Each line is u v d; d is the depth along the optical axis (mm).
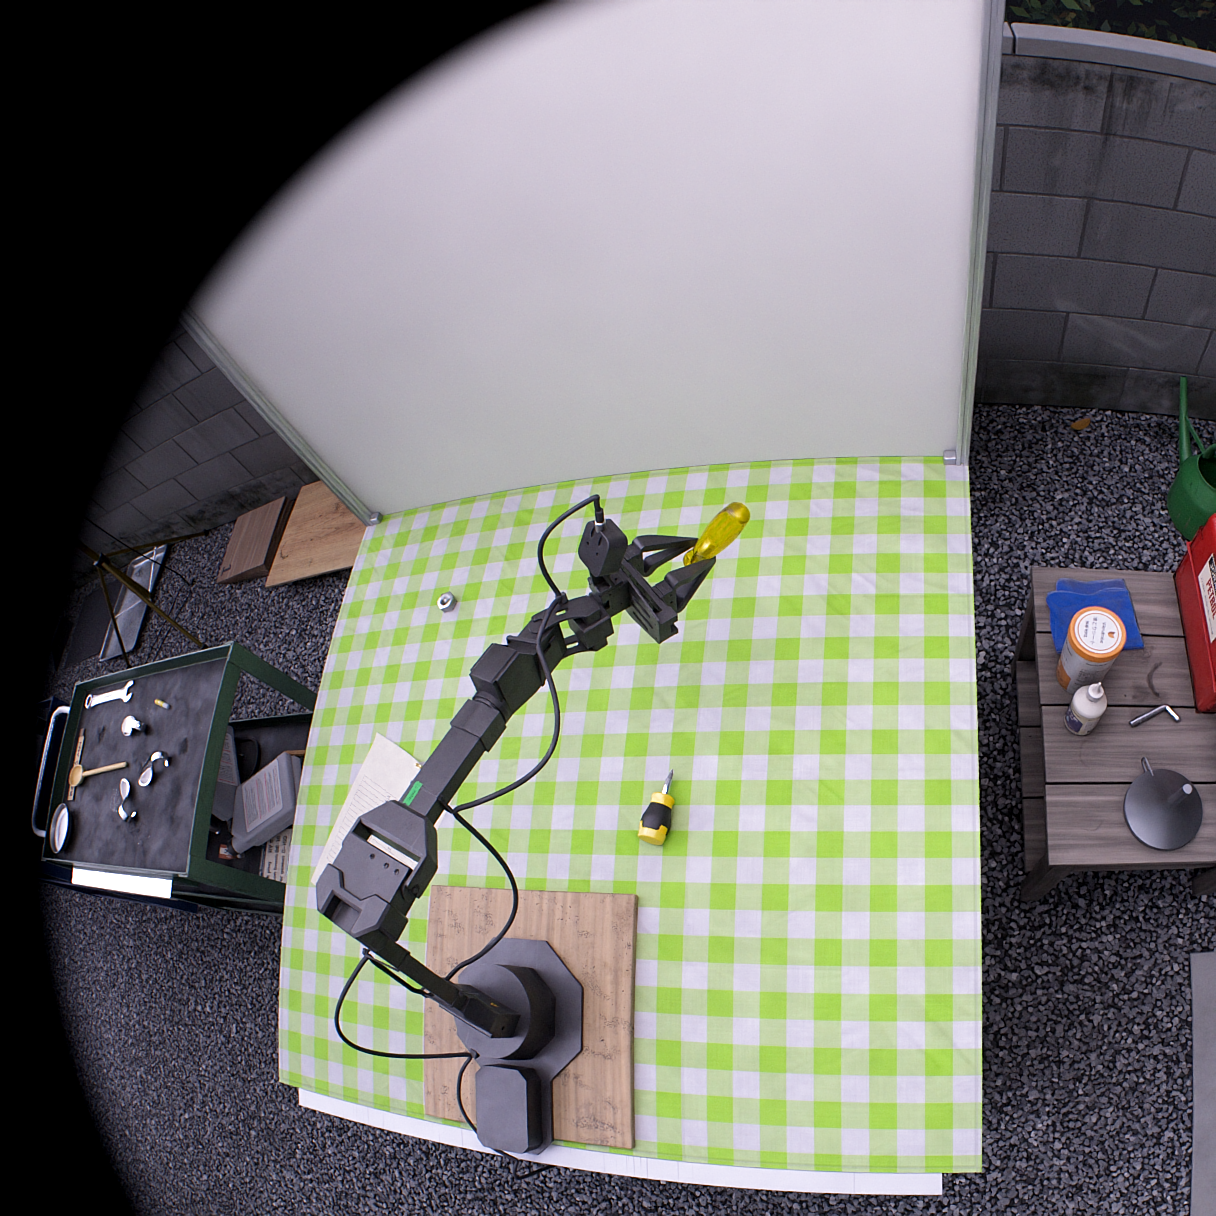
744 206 693
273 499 2037
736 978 988
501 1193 1546
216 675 1001
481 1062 929
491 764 1060
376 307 713
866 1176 927
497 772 1057
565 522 1166
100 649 1960
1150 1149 1592
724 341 916
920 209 712
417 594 1139
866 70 518
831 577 1131
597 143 566
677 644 1105
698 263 773
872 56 500
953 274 815
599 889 1016
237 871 1002
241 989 1647
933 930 1005
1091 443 2059
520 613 1123
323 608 1953
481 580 1141
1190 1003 1680
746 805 1045
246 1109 1552
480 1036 869
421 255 654
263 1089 1575
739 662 1097
